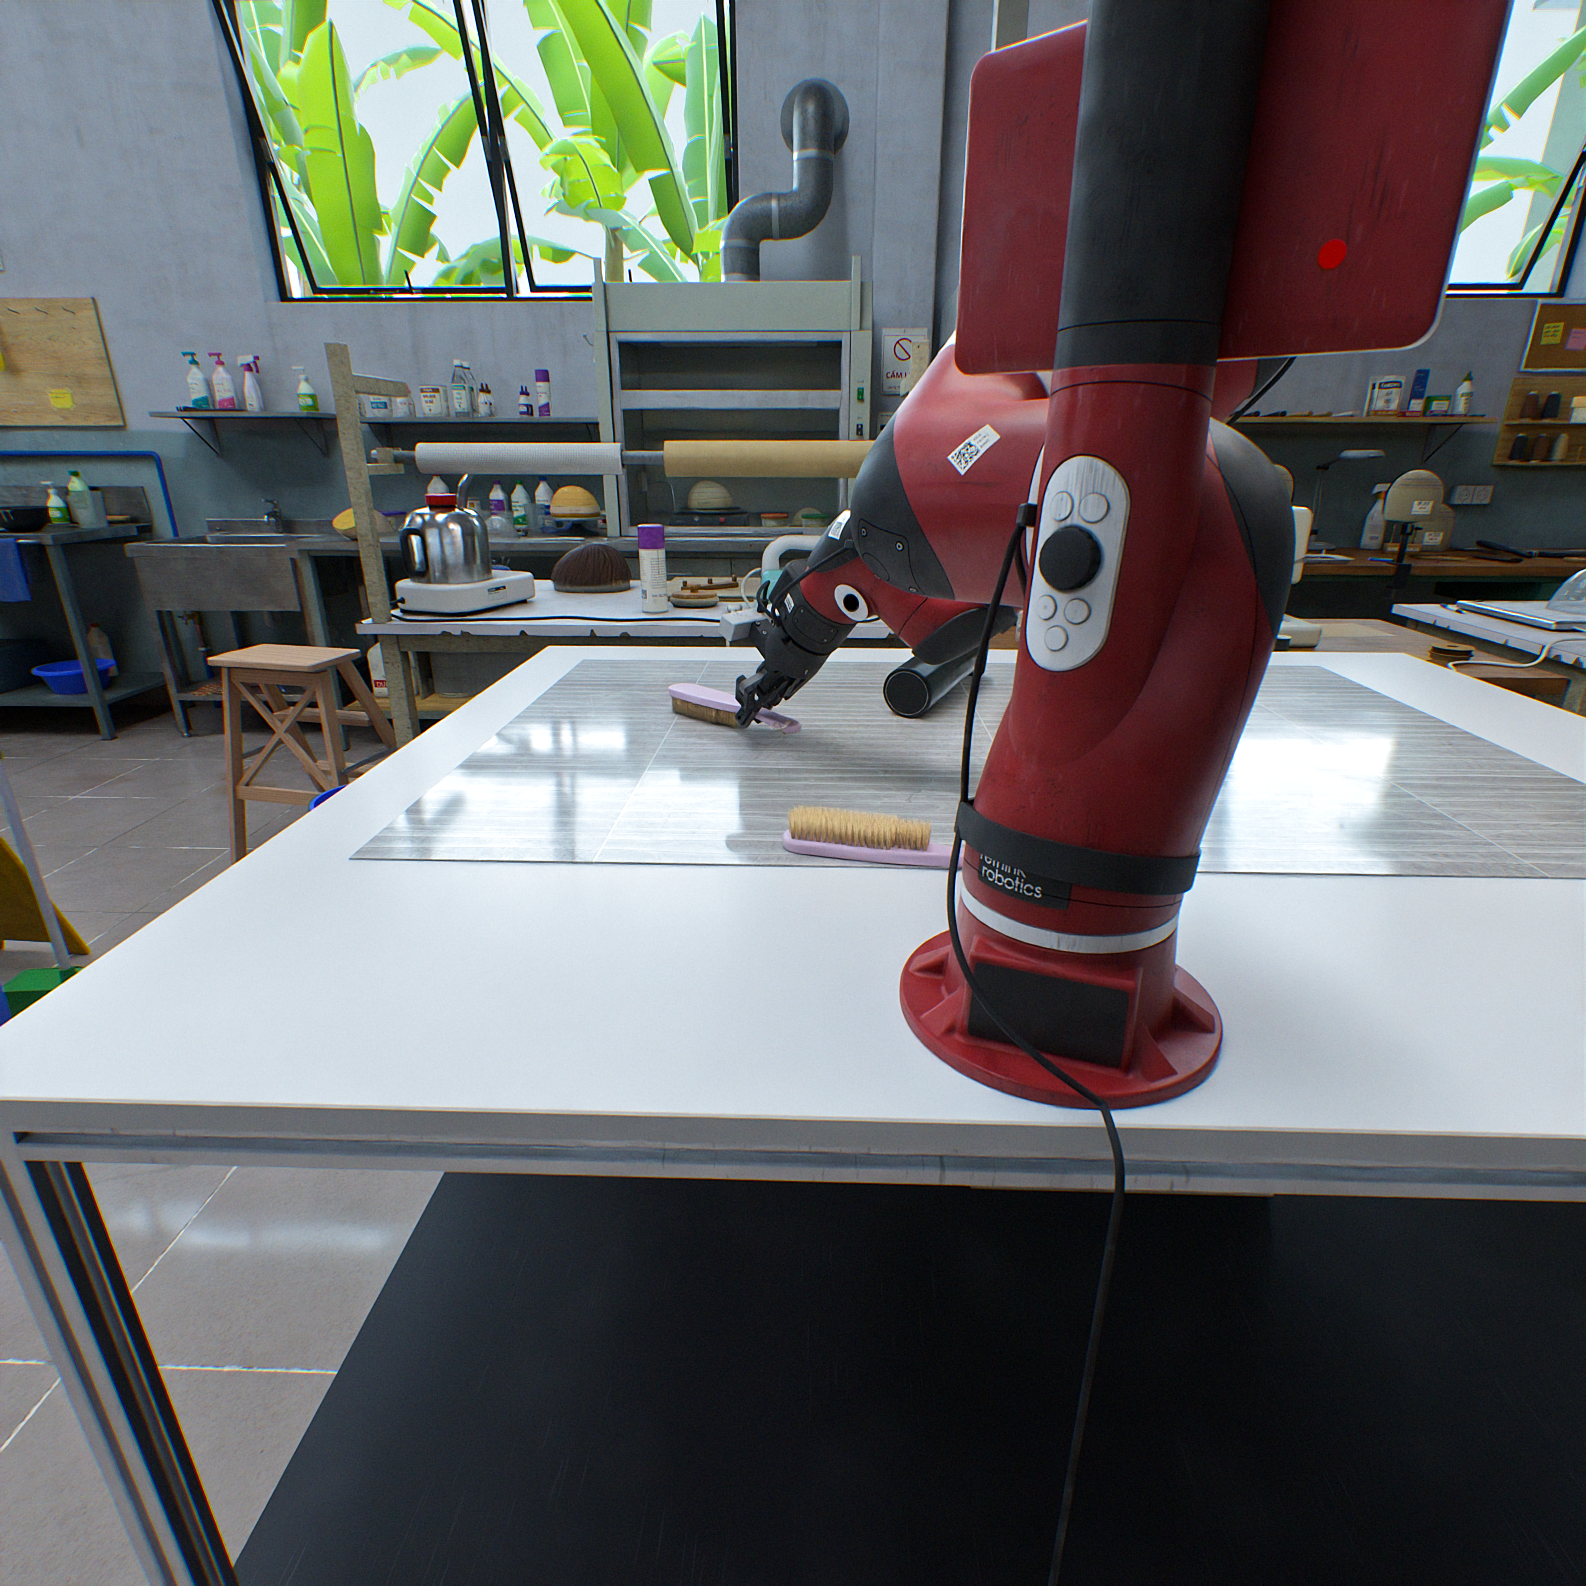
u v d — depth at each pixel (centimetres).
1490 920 72.6
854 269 311.4
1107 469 45.2
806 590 100.6
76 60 347.9
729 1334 103.4
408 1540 83.8
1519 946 68.8
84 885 260.3
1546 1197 52.7
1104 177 42.0
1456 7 36.3
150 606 371.8
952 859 56.6
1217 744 49.3
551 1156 54.3
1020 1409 95.3
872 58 339.7
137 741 388.3
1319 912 73.8
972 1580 80.9
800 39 338.2
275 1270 138.4
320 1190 153.3
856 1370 99.4
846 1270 111.5
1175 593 47.5
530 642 184.7
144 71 348.5
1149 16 39.0
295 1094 52.9
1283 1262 112.6
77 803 320.4
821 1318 105.3
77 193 364.3
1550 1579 81.0
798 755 110.8
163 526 411.7
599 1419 94.3
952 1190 123.5
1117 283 42.8
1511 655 200.8
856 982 64.0
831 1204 121.2
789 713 128.4
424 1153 54.5
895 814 92.9
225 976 64.7
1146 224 41.5
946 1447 91.7
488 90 357.1
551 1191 123.3
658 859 82.6
